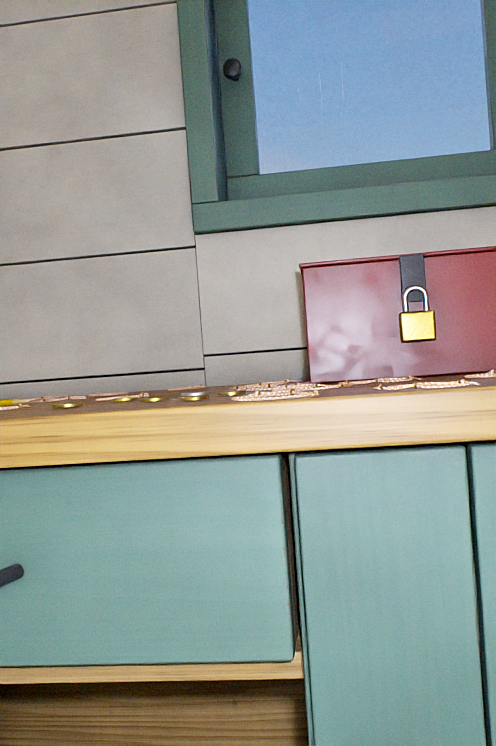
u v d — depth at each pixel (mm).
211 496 487
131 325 1047
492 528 465
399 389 484
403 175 1059
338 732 479
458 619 468
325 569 479
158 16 1035
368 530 475
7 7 1063
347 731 478
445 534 468
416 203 982
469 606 467
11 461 479
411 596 472
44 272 1062
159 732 1037
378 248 1001
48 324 1063
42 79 1058
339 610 478
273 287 1021
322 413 453
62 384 1062
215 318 1032
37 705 1059
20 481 504
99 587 498
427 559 470
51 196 1060
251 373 1027
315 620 480
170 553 491
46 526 502
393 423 447
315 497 479
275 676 506
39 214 1063
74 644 501
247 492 484
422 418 445
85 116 1051
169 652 492
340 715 479
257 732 1019
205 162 1017
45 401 837
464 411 442
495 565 466
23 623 505
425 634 471
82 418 472
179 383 1040
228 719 1024
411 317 701
